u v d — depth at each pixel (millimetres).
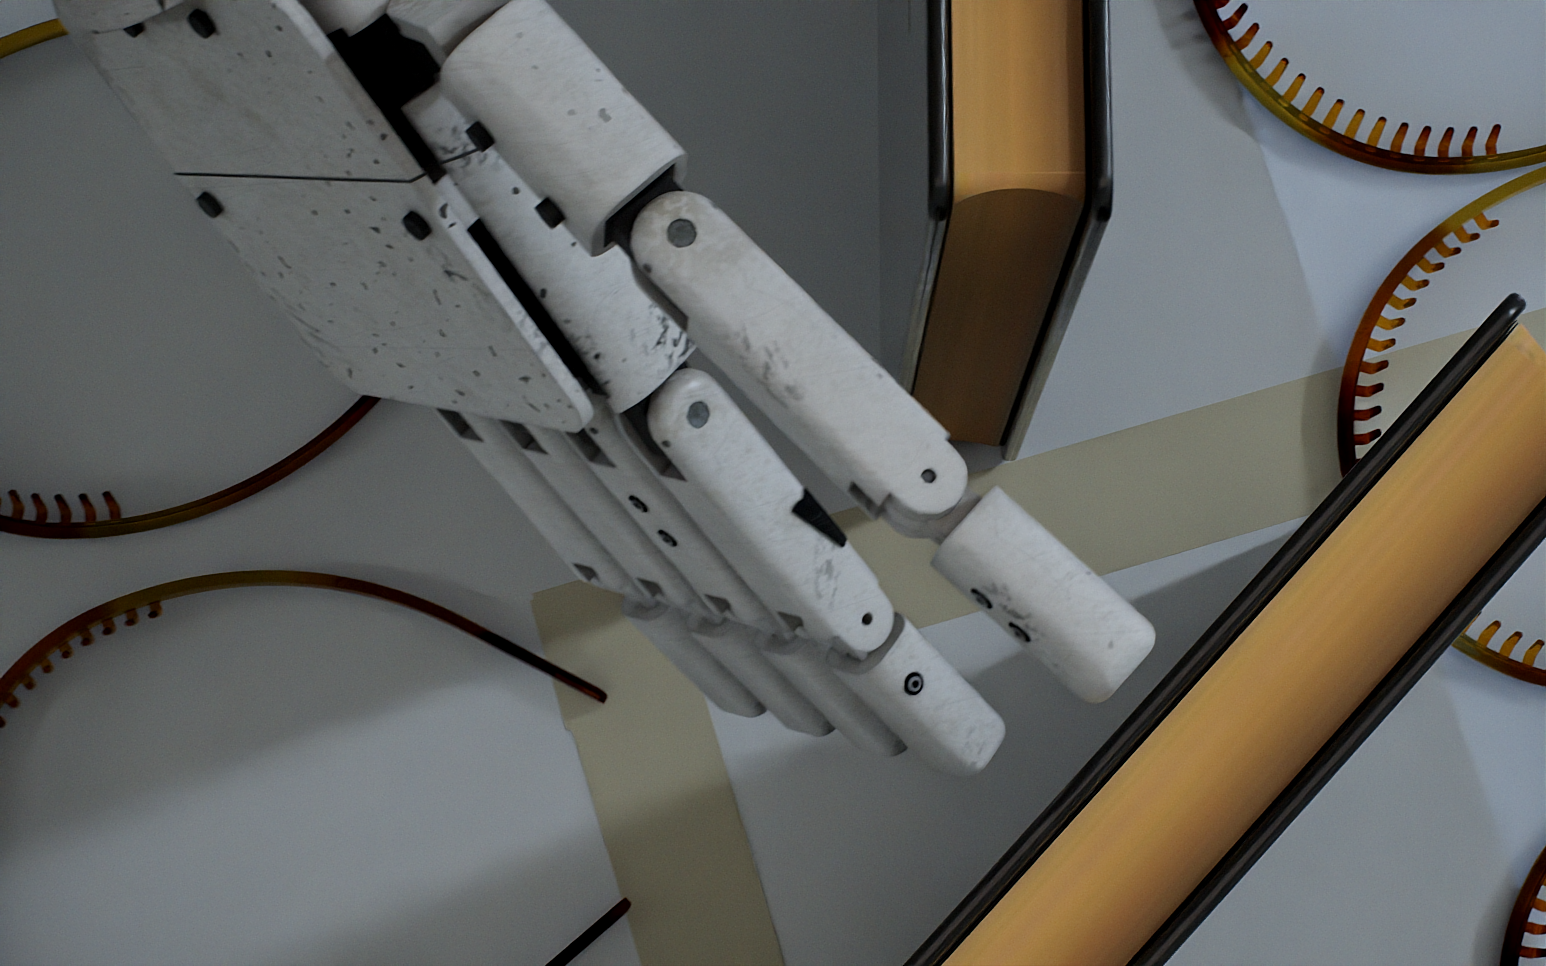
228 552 823
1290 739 583
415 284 539
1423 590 585
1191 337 834
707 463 546
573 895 812
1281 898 813
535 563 824
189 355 831
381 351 570
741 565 563
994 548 477
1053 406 831
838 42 844
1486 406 589
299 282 573
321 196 539
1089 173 601
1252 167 841
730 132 841
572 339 531
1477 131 843
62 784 814
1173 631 823
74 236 835
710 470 547
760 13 845
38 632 820
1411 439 601
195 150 562
